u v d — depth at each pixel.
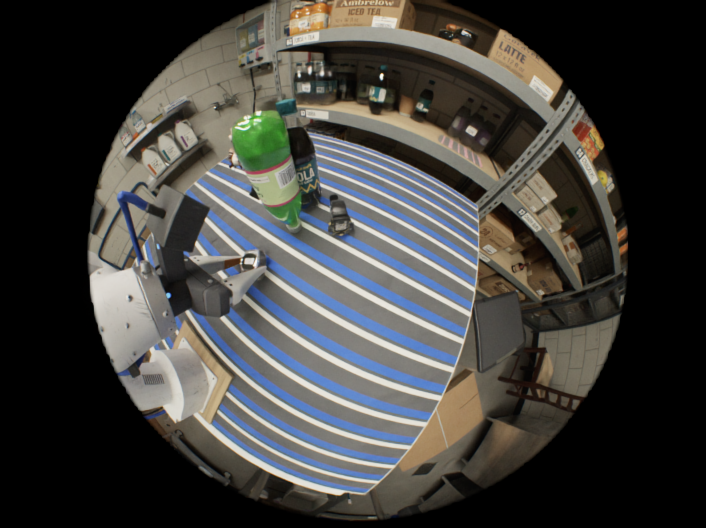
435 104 0.528
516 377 0.793
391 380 0.205
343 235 0.315
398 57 0.349
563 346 0.505
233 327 0.204
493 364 0.368
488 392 0.752
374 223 0.338
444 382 0.205
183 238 0.071
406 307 0.266
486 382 0.804
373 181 0.405
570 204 0.359
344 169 0.416
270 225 0.303
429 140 0.439
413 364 0.221
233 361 0.177
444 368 0.218
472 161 0.427
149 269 0.052
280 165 0.144
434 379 0.208
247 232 0.288
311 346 0.217
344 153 0.460
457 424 0.564
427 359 0.226
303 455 0.111
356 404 0.180
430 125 0.566
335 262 0.287
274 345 0.207
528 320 0.969
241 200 0.325
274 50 0.208
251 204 0.322
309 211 0.331
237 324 0.208
